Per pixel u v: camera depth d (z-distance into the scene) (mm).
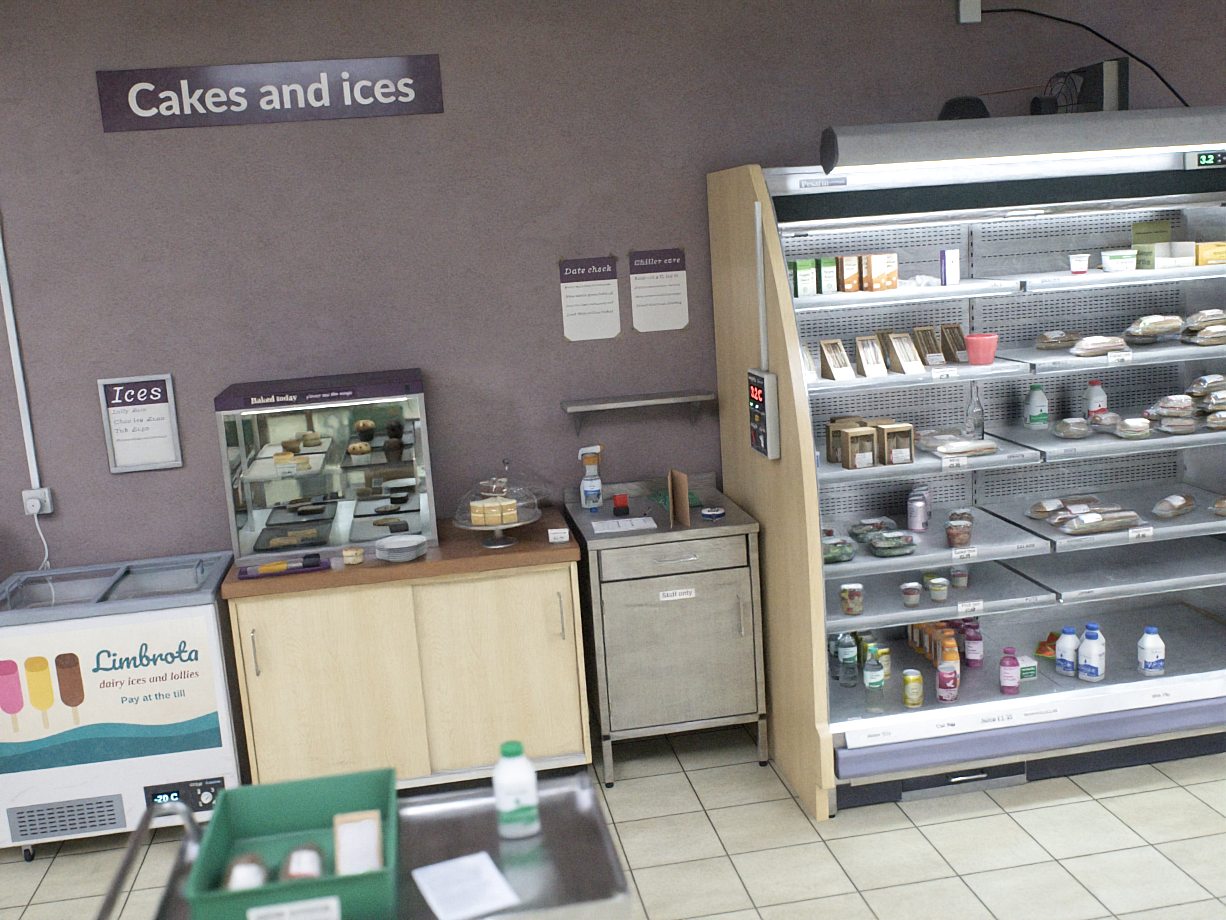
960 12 4491
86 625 3760
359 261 4323
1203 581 4066
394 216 4316
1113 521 4058
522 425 4517
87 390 4247
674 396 4437
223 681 3865
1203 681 3945
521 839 2109
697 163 4457
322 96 4203
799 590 3776
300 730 3960
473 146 4319
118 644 3785
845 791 3873
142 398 4274
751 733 4524
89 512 4318
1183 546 4424
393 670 3977
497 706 4082
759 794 4039
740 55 4416
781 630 4022
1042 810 3797
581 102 4353
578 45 4318
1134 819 3701
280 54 4163
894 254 4064
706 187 4478
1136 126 3749
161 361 4271
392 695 3990
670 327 4542
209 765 3897
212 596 3807
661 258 4494
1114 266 4109
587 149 4385
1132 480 4696
